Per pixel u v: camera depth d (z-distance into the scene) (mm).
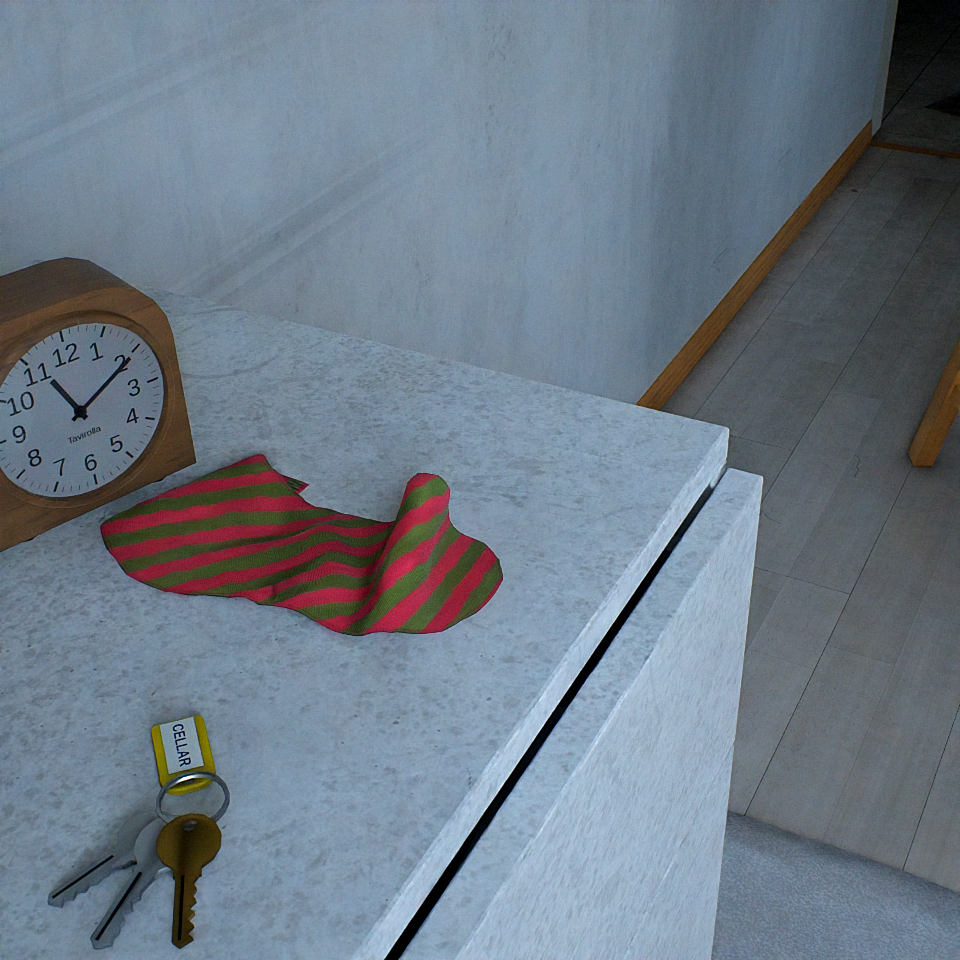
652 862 633
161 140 1094
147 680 504
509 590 540
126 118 1052
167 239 1131
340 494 599
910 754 1731
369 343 713
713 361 2573
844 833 1629
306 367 694
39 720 488
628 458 616
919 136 3497
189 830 436
